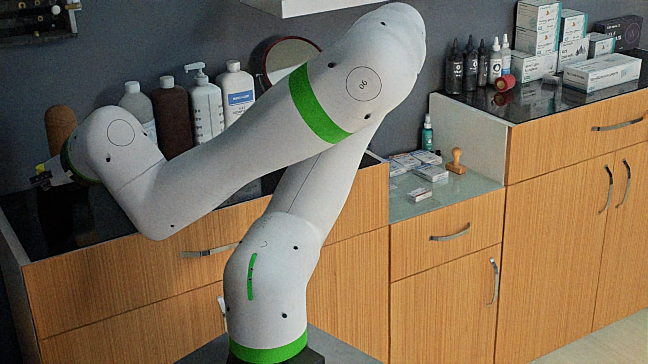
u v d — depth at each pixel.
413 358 2.359
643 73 2.615
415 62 1.102
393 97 1.078
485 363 2.556
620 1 2.879
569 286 2.651
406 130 2.557
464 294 2.380
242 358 1.314
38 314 1.670
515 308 2.537
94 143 1.228
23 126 1.910
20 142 1.920
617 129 2.489
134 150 1.240
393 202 2.240
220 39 2.101
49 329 1.696
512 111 2.331
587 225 2.584
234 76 2.041
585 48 2.688
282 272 1.252
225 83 2.031
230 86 2.035
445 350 2.426
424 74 2.514
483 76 2.528
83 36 1.910
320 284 2.060
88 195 1.898
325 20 2.251
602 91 2.467
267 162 1.166
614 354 2.811
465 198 2.248
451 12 2.483
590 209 2.562
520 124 2.251
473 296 2.406
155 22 1.991
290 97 1.109
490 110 2.345
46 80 1.901
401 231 2.148
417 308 2.291
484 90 2.512
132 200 1.248
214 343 1.466
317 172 1.352
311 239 1.366
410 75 1.078
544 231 2.477
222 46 2.111
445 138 2.506
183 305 1.856
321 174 1.351
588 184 2.510
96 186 1.943
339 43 1.092
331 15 2.256
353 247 2.076
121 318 1.780
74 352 1.748
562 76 2.615
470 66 2.472
